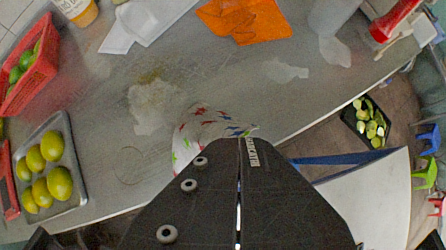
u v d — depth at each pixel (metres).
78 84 0.295
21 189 0.247
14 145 0.278
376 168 0.240
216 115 0.254
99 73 0.296
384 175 0.236
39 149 0.253
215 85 0.281
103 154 0.266
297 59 0.286
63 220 0.242
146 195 0.252
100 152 0.267
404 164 0.236
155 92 0.282
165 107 0.277
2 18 0.142
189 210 0.053
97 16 0.334
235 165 0.073
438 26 0.443
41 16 0.251
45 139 0.236
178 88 0.281
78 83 0.296
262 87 0.278
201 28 0.305
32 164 0.231
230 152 0.083
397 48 0.294
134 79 0.289
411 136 1.052
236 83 0.280
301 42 0.294
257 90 0.277
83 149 0.269
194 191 0.059
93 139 0.271
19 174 0.225
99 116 0.279
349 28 0.302
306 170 1.060
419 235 0.812
